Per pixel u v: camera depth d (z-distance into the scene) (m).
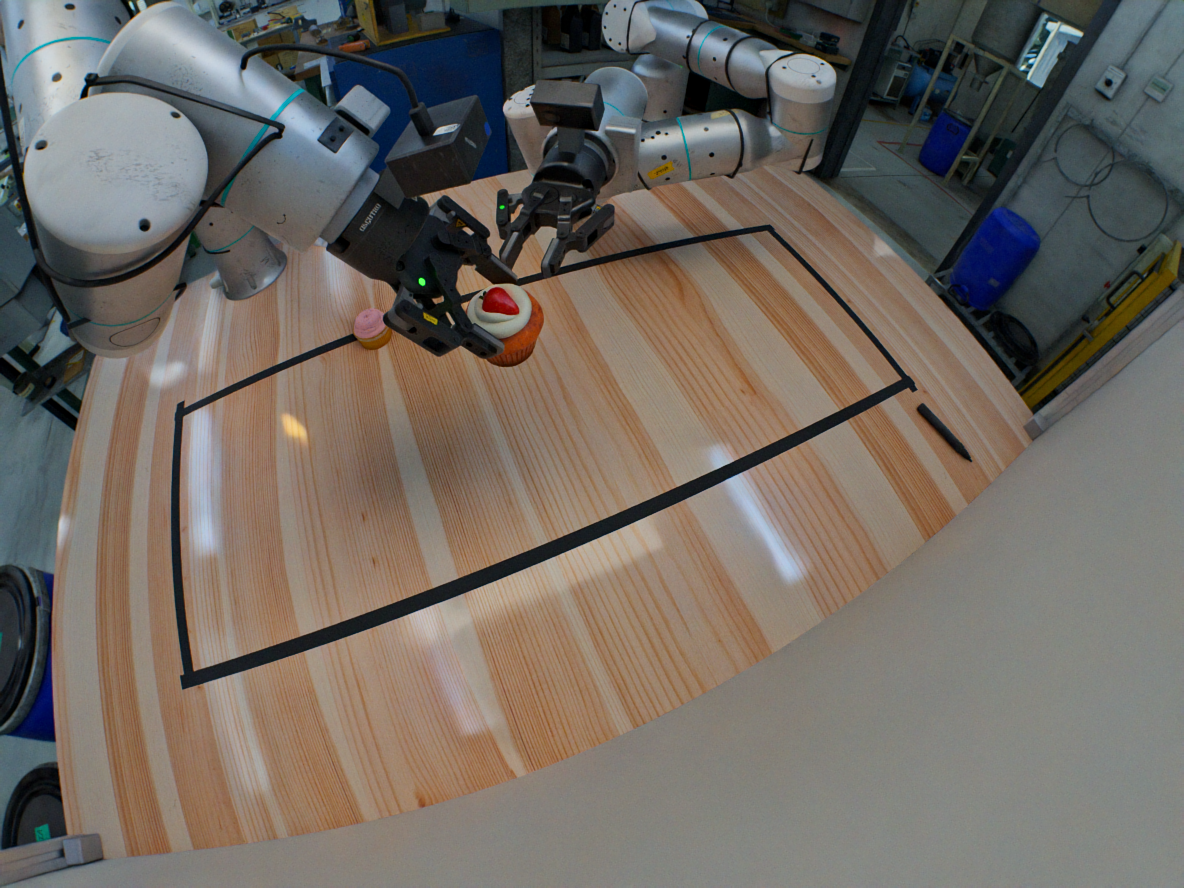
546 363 0.672
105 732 0.347
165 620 0.443
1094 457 0.241
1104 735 0.051
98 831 0.275
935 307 0.819
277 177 0.210
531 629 0.490
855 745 0.143
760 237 0.872
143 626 0.433
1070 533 0.169
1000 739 0.082
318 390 0.635
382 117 0.258
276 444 0.586
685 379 0.669
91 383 0.632
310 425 0.604
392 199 0.267
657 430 0.624
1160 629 0.060
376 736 0.416
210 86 0.156
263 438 0.590
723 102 2.607
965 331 0.792
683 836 0.141
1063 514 0.203
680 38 0.571
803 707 0.231
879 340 0.745
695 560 0.536
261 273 0.733
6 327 0.688
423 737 0.421
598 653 0.480
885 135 3.447
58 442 1.376
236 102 0.171
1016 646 0.122
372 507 0.550
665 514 0.564
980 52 2.000
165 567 0.479
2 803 0.598
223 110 0.164
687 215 0.892
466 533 0.541
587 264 0.789
